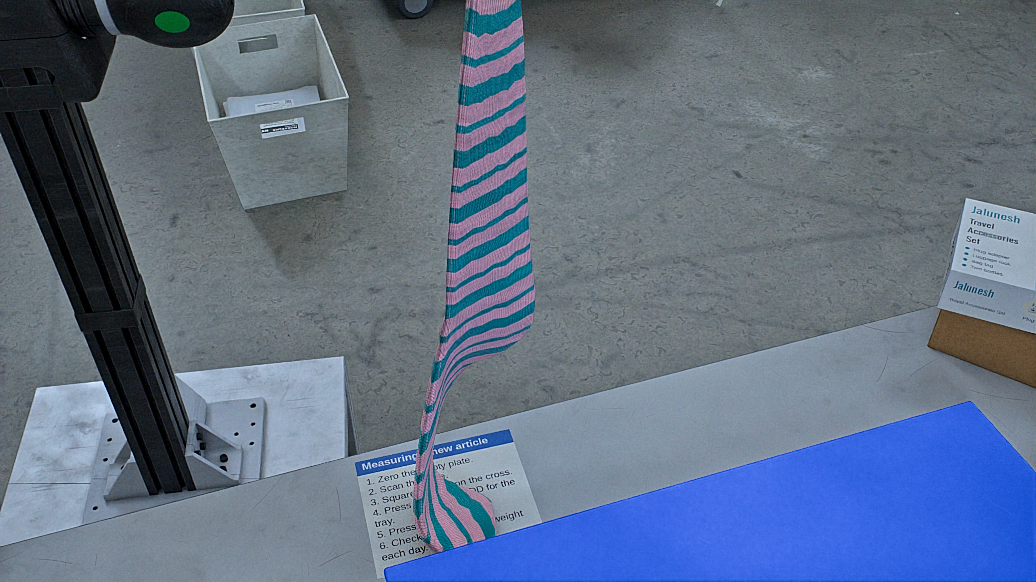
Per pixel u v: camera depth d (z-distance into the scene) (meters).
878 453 0.810
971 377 0.951
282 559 0.806
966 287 0.903
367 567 0.800
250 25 2.707
